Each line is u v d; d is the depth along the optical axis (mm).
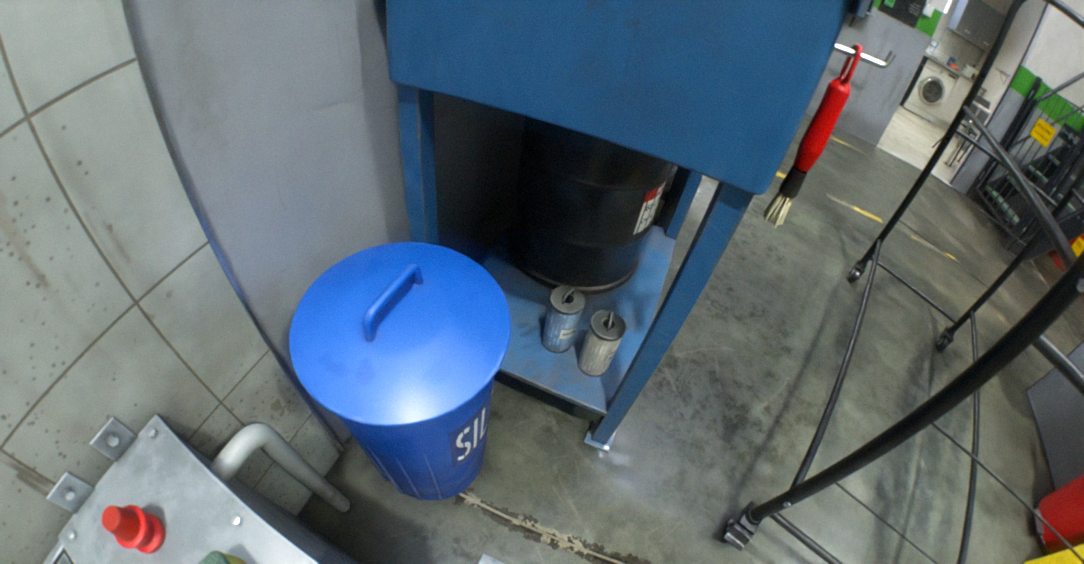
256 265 437
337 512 674
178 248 317
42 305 187
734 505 782
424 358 434
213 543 256
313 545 397
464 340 463
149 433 302
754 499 793
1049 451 831
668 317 554
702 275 489
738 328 1167
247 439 388
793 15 272
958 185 2594
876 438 445
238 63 316
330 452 718
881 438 434
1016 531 652
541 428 881
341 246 590
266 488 543
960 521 713
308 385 400
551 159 783
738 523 704
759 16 285
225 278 387
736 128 355
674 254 1371
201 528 261
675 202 1337
